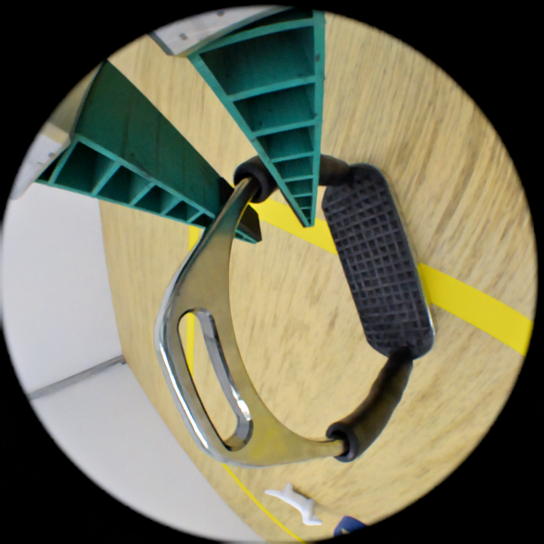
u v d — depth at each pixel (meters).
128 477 0.578
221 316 0.061
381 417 0.100
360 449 0.083
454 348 0.141
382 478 0.204
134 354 0.757
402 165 0.137
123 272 0.593
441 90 0.110
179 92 0.263
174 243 0.359
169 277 0.402
